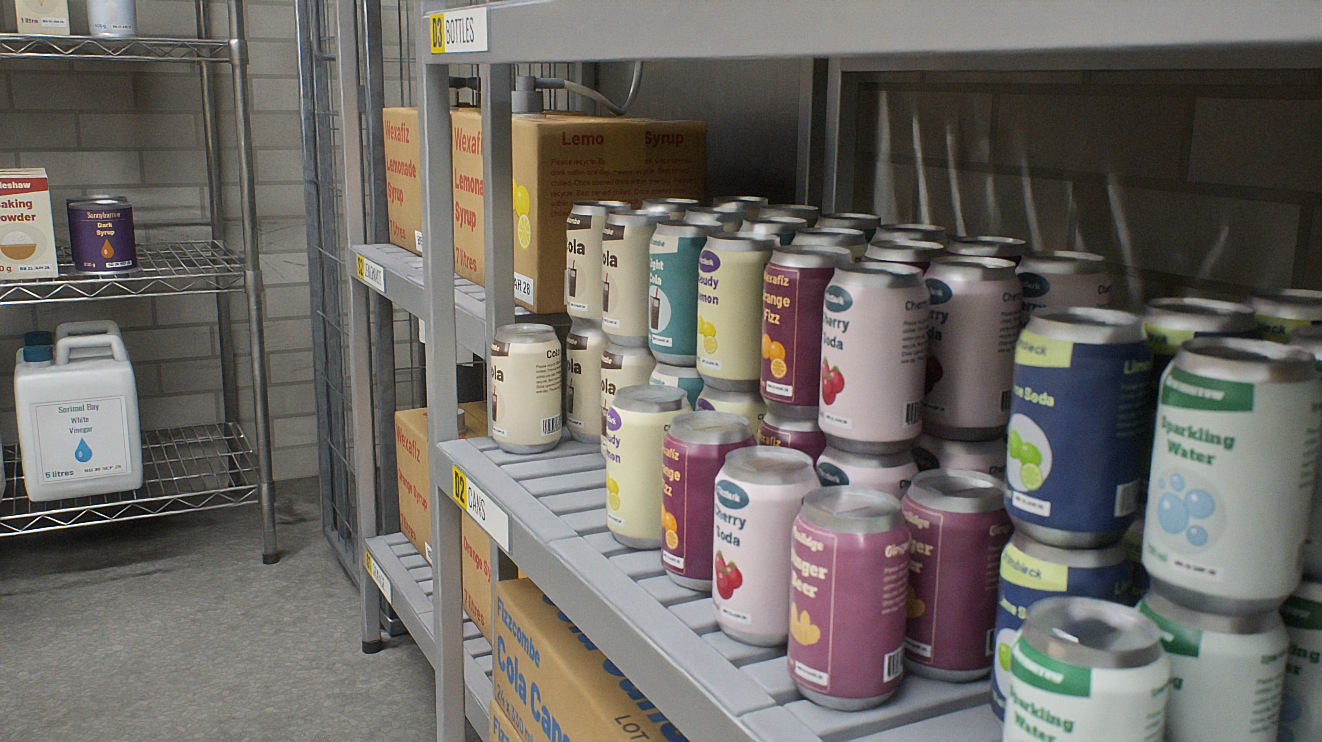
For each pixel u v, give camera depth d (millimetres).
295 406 2798
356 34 1837
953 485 725
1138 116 1026
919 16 490
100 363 2210
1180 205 996
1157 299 676
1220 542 535
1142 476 657
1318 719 591
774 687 716
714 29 637
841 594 668
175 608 2137
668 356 1006
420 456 1786
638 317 1067
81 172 2505
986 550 700
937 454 813
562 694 1060
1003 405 803
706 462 820
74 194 2507
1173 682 559
